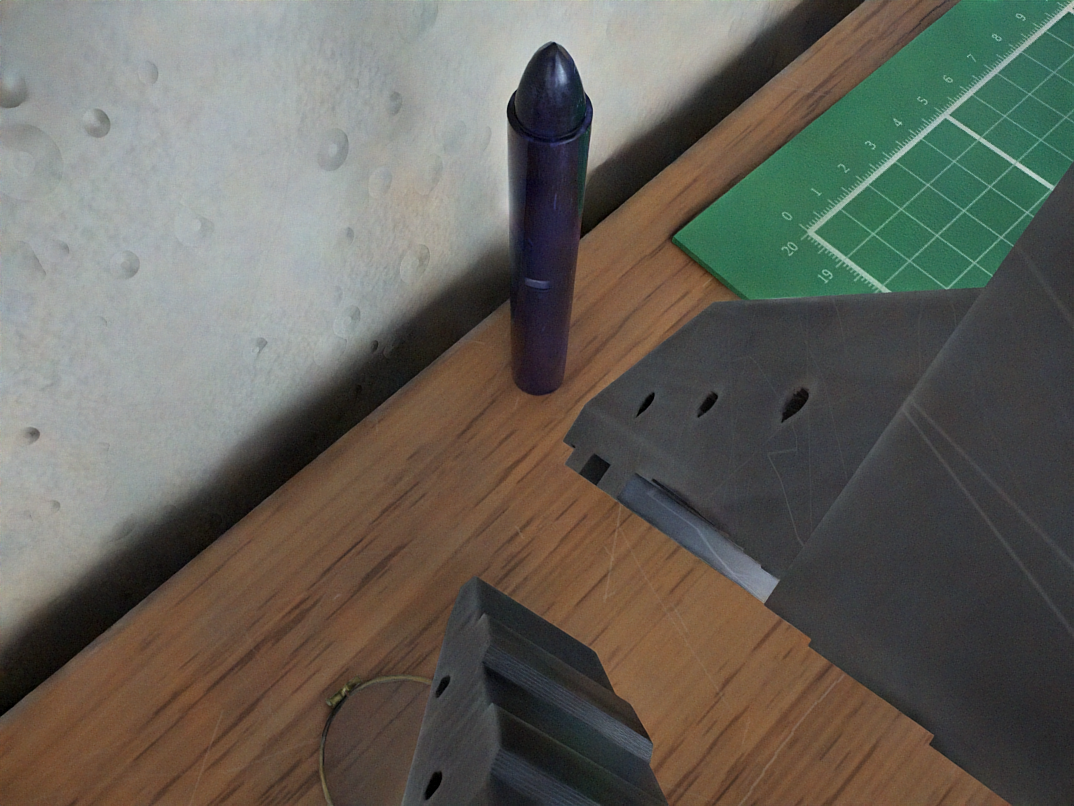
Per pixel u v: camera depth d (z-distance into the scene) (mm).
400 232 184
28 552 167
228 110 129
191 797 157
